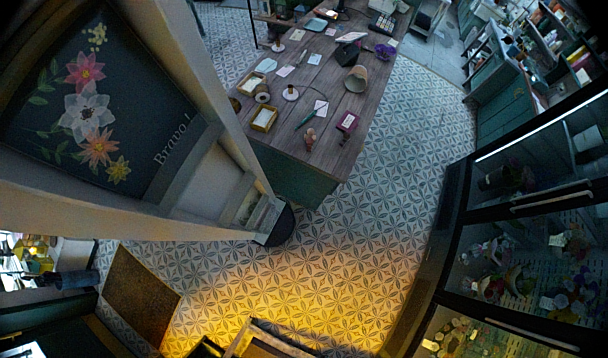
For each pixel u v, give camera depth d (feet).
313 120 2.409
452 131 5.953
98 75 0.262
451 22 8.420
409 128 5.882
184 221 0.703
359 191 5.325
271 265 4.831
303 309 4.572
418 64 6.778
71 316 3.172
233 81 6.230
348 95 2.527
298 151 2.301
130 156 0.437
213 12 7.672
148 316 4.310
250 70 2.627
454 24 8.386
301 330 4.431
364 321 4.490
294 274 4.787
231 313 4.495
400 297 4.636
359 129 2.393
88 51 0.214
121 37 0.261
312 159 2.279
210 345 4.141
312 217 5.139
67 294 3.248
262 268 4.808
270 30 5.791
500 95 4.631
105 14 0.199
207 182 0.994
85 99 0.260
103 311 4.198
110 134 0.355
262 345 3.739
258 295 4.637
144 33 0.296
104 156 0.361
